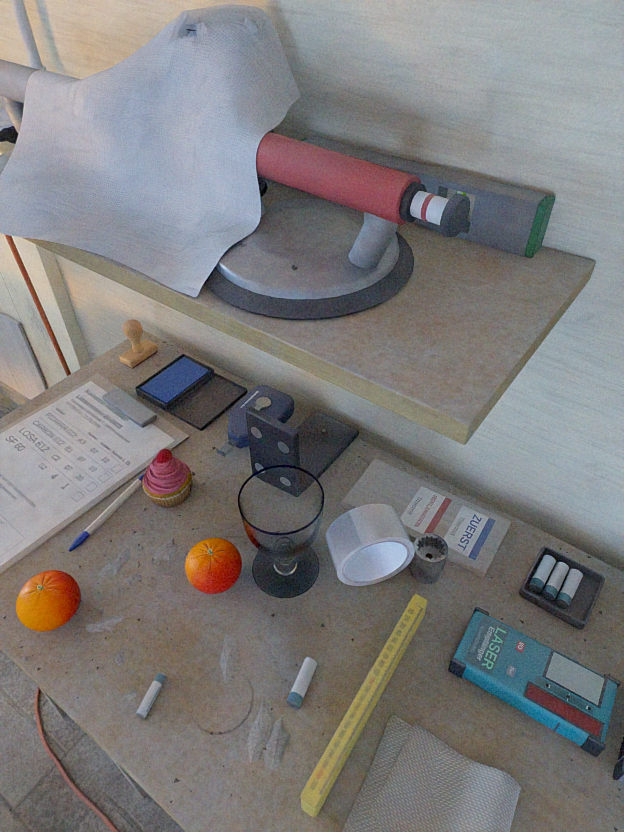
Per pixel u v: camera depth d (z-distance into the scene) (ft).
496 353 1.530
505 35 1.662
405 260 1.798
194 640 2.216
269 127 1.718
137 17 2.388
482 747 1.958
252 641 2.211
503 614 2.282
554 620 2.266
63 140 2.112
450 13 1.712
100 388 3.203
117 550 2.495
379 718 2.020
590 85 1.611
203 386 3.215
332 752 1.847
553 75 1.648
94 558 2.469
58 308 4.098
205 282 1.756
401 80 1.899
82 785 4.099
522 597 2.326
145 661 2.163
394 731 1.982
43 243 2.041
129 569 2.431
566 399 2.203
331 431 2.927
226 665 2.139
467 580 2.385
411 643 2.202
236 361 3.348
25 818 3.975
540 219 1.775
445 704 2.051
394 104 1.956
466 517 2.554
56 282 3.998
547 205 1.751
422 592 2.348
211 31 1.769
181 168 1.934
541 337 1.621
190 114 1.835
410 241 1.951
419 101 1.902
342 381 1.520
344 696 2.070
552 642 2.205
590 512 2.444
